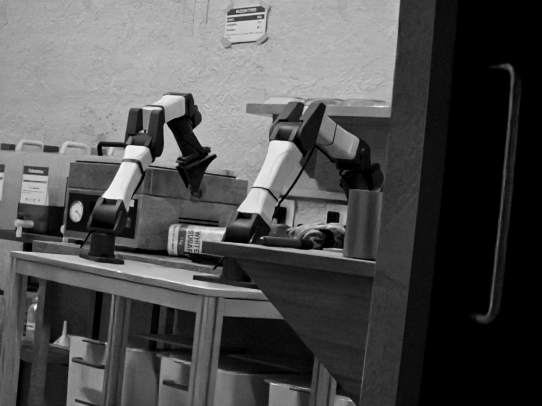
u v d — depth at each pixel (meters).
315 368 2.892
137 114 3.584
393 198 1.519
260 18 4.265
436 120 1.348
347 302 1.648
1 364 3.486
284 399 3.350
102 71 4.877
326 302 1.674
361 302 1.631
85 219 4.065
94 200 4.037
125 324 3.640
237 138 4.330
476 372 1.430
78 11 5.008
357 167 3.211
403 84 1.514
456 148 1.347
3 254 5.294
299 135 2.978
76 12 5.017
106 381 3.653
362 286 1.631
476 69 1.359
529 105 1.450
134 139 3.579
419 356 1.351
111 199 3.451
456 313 1.374
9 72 5.333
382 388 1.517
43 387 4.138
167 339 4.134
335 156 3.188
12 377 3.481
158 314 4.533
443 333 1.363
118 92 4.801
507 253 1.339
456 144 1.347
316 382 2.889
